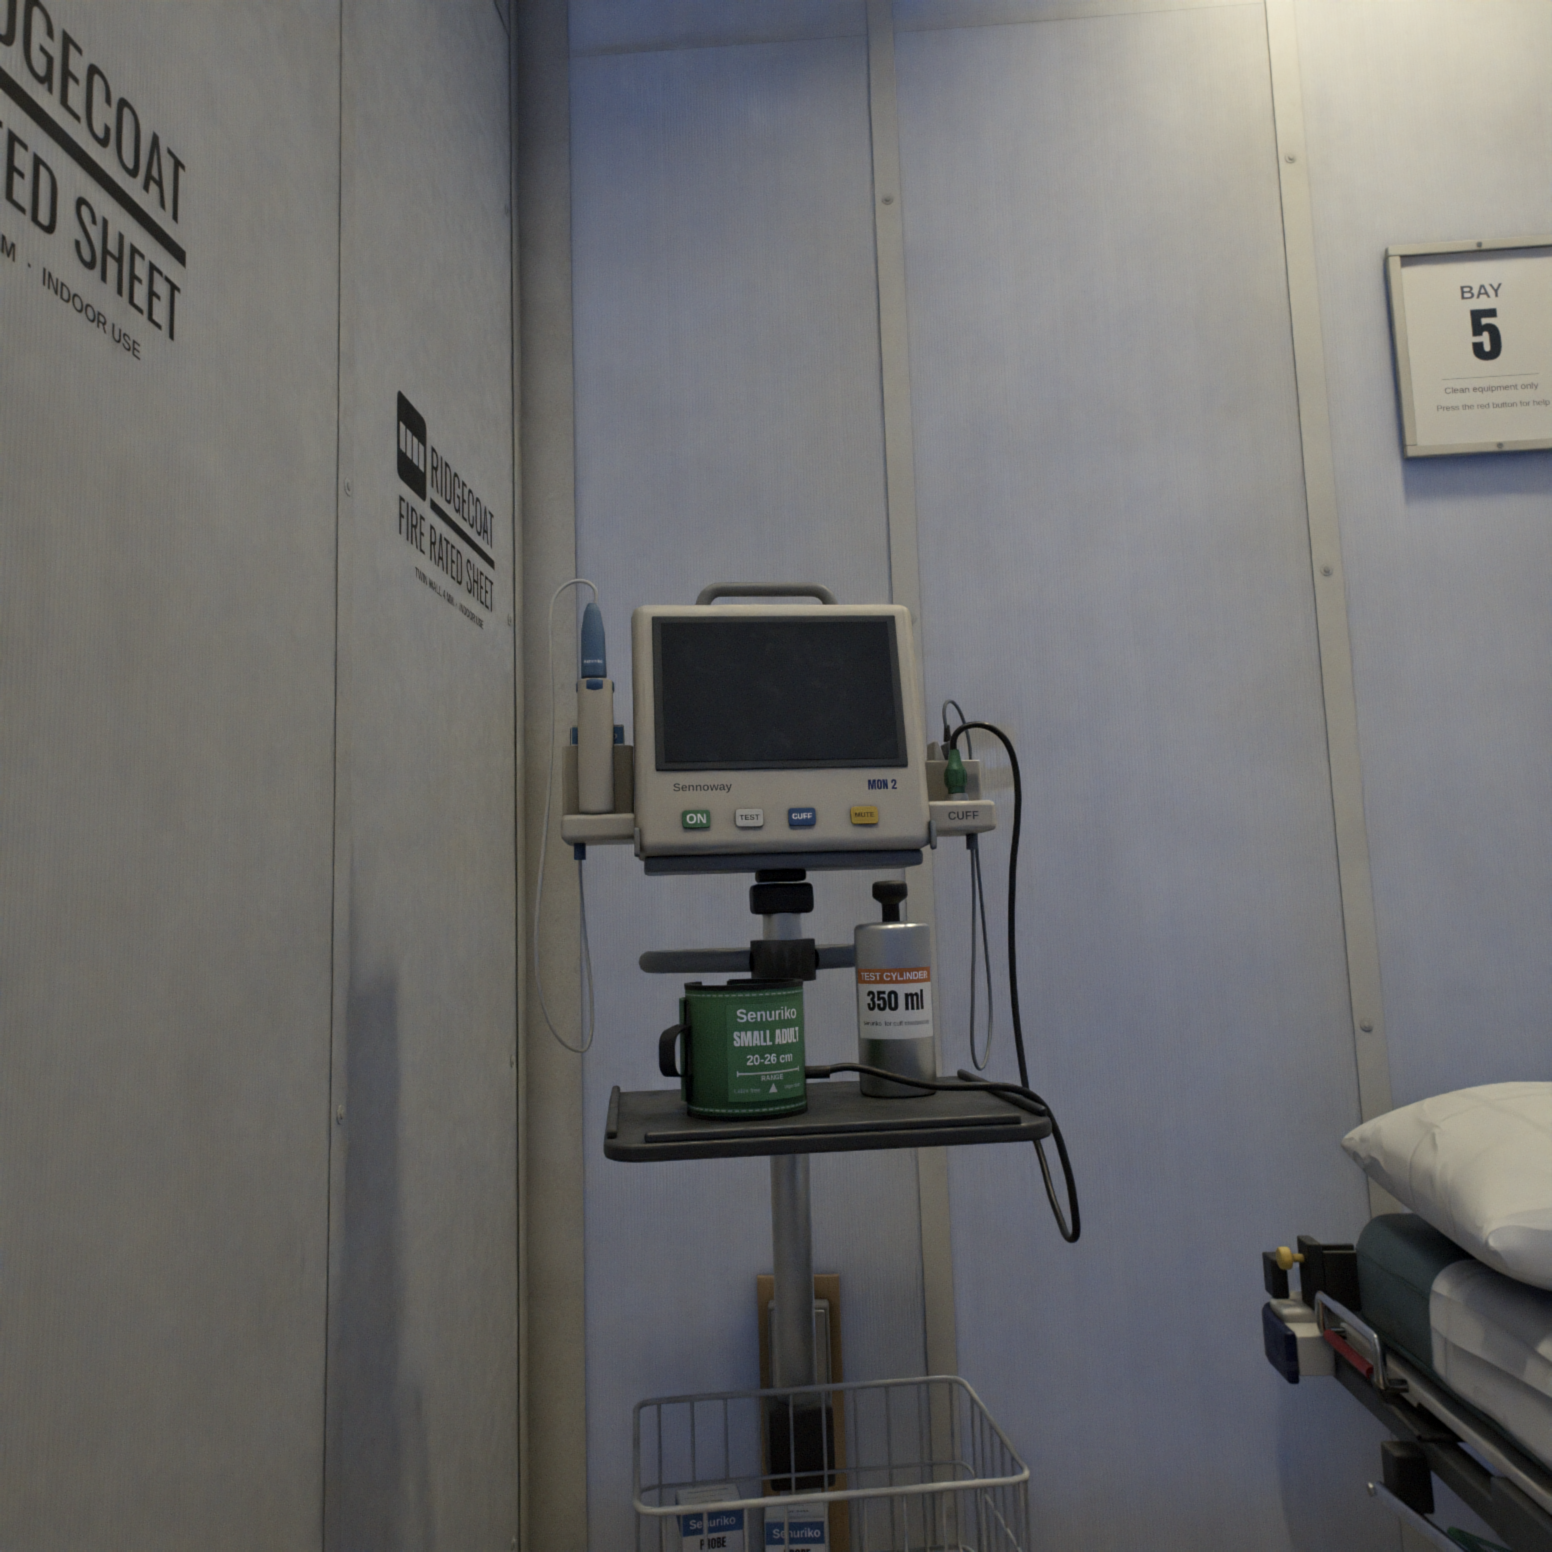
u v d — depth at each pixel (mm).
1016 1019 1156
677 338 1808
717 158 1837
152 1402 779
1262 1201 1610
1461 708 1670
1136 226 1782
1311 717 1681
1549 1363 999
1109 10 1823
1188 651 1703
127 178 806
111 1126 746
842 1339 1624
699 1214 1655
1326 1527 1559
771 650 1197
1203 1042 1640
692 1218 1655
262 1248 928
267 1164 940
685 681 1178
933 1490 920
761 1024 962
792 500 1766
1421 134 1770
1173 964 1654
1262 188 1775
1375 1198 1599
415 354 1355
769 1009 966
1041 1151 1101
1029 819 1690
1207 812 1675
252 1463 902
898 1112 970
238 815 916
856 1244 1637
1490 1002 1622
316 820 1050
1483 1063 1613
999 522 1743
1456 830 1651
